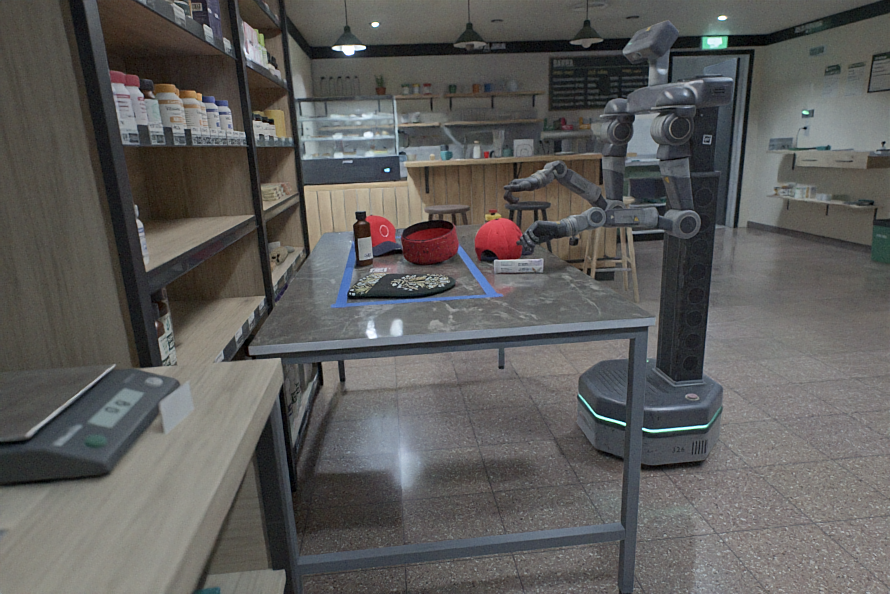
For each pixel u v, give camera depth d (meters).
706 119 1.897
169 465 0.579
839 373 2.777
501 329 1.233
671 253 2.089
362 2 4.363
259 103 2.530
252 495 0.898
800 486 1.912
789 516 1.766
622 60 6.473
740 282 4.533
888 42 5.012
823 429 2.267
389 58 6.236
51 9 0.772
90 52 0.780
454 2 4.484
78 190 0.835
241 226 1.564
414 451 2.233
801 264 5.050
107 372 0.707
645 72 6.532
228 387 0.766
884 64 5.054
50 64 0.789
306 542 1.741
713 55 6.560
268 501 0.897
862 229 5.418
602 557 1.627
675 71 11.211
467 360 3.147
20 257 0.851
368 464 2.156
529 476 2.034
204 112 1.402
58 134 0.813
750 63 6.623
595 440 2.130
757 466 2.036
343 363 2.904
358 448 2.274
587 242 4.659
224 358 1.333
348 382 2.919
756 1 4.895
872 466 2.007
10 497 0.535
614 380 2.204
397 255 2.107
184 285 1.787
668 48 1.801
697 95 1.683
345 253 2.192
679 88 1.688
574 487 1.959
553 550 1.663
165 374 0.821
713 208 1.966
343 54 6.169
